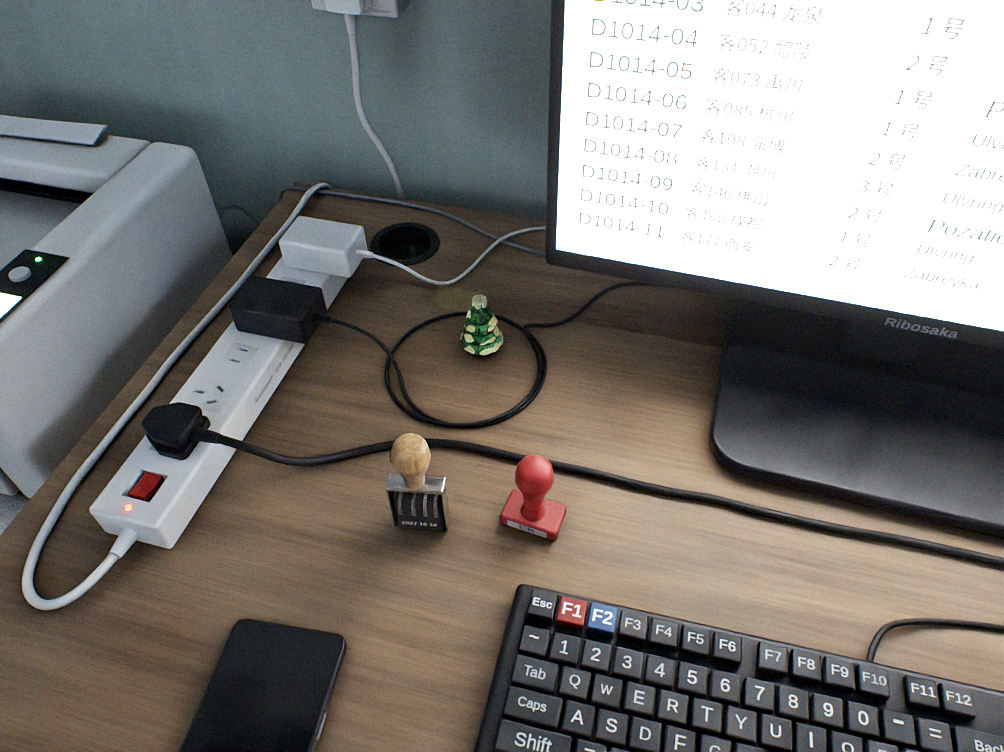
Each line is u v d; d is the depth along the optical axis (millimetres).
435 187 845
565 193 520
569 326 672
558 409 606
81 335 658
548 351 651
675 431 589
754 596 494
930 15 375
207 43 791
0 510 700
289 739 428
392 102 782
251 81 810
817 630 478
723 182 477
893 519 532
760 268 517
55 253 640
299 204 784
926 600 490
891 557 512
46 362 626
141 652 473
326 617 488
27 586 498
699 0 402
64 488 559
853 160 441
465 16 695
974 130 408
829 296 516
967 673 458
